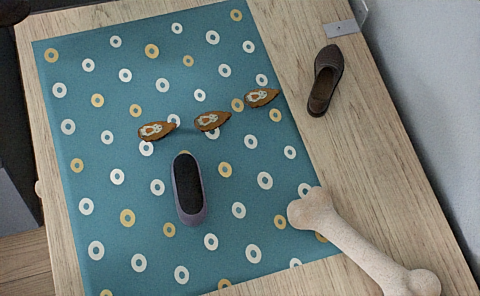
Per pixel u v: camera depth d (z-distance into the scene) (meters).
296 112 0.886
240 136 0.865
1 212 1.584
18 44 0.918
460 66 0.744
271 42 0.939
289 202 0.824
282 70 0.917
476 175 0.764
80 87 0.890
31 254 1.714
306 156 0.855
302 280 0.778
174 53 0.923
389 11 0.891
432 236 0.811
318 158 0.855
